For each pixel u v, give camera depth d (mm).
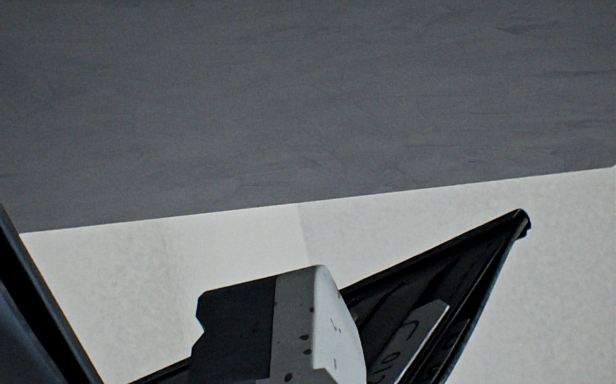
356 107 875
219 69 756
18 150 814
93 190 929
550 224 1330
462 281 198
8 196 900
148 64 725
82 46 681
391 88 852
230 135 876
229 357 144
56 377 138
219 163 931
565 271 1318
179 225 1615
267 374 140
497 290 1286
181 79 758
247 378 140
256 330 145
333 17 716
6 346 140
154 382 266
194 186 973
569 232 1334
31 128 782
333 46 758
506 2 746
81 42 676
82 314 1617
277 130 887
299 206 1247
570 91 939
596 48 857
